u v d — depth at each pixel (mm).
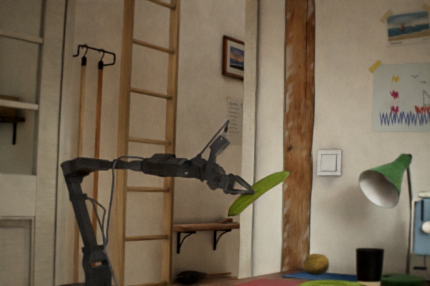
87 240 1900
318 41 2245
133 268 3603
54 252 2931
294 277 1979
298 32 2283
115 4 3515
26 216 2764
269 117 2329
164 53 3851
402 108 2064
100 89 3268
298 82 2270
